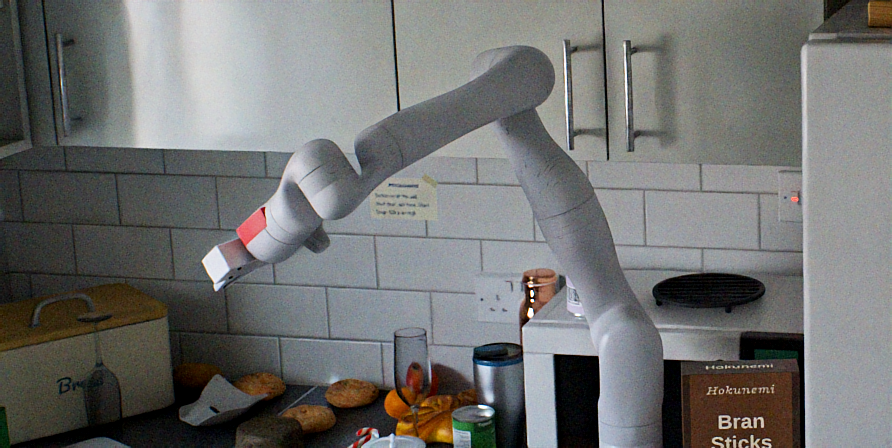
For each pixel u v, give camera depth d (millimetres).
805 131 2366
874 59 2324
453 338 3259
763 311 2842
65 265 3406
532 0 2743
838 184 2371
